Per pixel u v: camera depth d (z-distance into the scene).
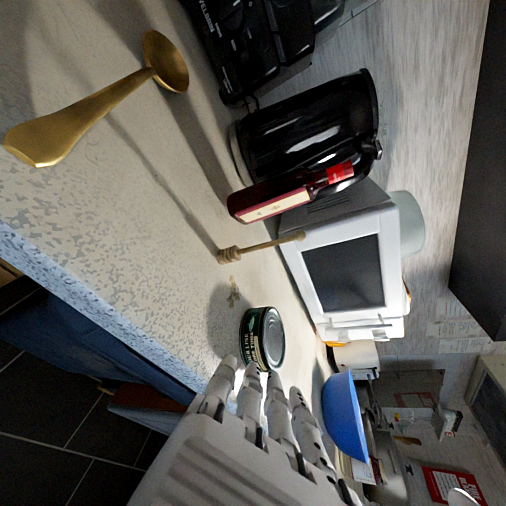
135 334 0.133
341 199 0.463
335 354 0.751
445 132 0.488
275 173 0.344
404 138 0.510
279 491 0.051
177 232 0.181
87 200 0.118
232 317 0.230
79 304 0.119
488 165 0.450
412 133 0.501
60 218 0.104
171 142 0.203
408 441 1.475
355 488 0.667
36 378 0.647
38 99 0.108
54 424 0.659
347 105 0.284
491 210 0.473
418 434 1.787
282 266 0.479
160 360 0.155
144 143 0.169
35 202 0.097
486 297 0.567
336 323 0.576
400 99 0.466
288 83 0.485
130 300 0.128
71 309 0.249
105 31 0.159
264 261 0.372
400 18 0.393
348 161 0.229
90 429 0.737
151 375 0.332
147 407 0.607
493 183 0.449
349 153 0.333
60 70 0.121
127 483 0.801
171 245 0.171
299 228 0.440
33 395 0.633
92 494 0.702
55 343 0.461
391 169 0.559
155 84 0.201
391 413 1.675
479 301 0.602
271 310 0.264
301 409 0.125
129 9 0.192
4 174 0.089
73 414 0.706
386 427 1.161
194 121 0.255
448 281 0.755
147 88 0.189
